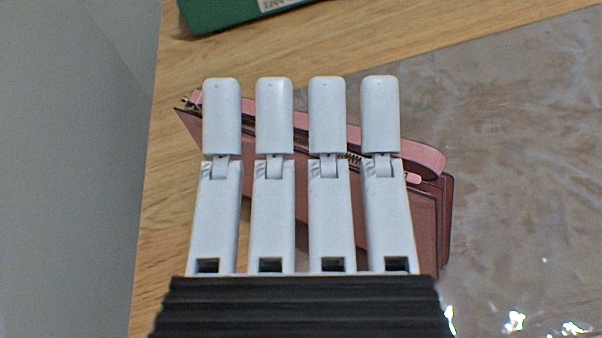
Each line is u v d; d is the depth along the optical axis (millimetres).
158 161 436
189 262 146
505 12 444
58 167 600
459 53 425
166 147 446
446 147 365
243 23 542
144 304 347
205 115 168
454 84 403
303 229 352
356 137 241
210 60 514
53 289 533
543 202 318
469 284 297
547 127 354
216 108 168
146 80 930
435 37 447
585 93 364
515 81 389
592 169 324
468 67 412
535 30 419
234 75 487
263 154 171
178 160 431
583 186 318
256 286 124
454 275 303
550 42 406
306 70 464
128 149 808
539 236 305
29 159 550
